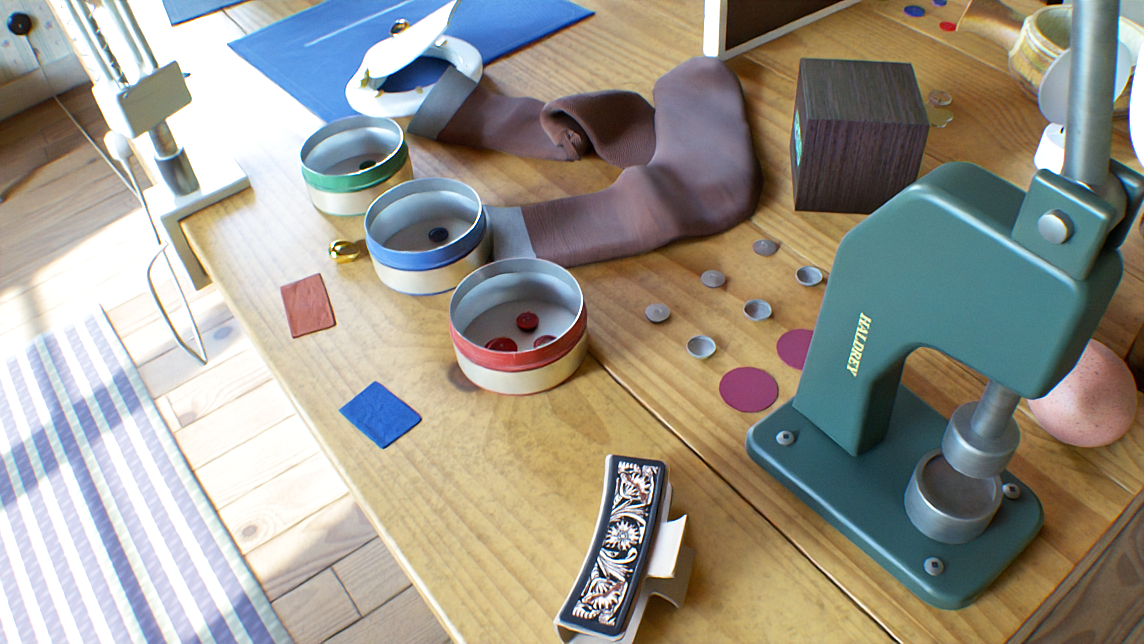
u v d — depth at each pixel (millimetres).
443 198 640
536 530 466
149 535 1339
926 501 415
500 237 615
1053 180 280
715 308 571
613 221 627
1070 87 266
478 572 451
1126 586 1160
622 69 790
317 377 554
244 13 946
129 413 1523
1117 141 673
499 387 526
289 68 839
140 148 765
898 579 424
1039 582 419
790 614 421
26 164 2164
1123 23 708
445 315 584
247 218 676
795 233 617
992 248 315
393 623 1221
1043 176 282
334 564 1294
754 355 541
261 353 577
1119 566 1183
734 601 429
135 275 1801
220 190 689
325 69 831
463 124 730
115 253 1861
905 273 361
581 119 677
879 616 416
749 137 687
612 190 646
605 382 534
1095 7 244
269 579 1282
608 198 645
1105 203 270
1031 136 683
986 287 326
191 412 1524
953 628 407
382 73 747
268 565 1299
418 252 569
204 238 663
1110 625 1123
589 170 685
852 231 380
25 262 1869
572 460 496
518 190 674
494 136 709
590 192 666
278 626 1220
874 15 839
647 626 423
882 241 363
